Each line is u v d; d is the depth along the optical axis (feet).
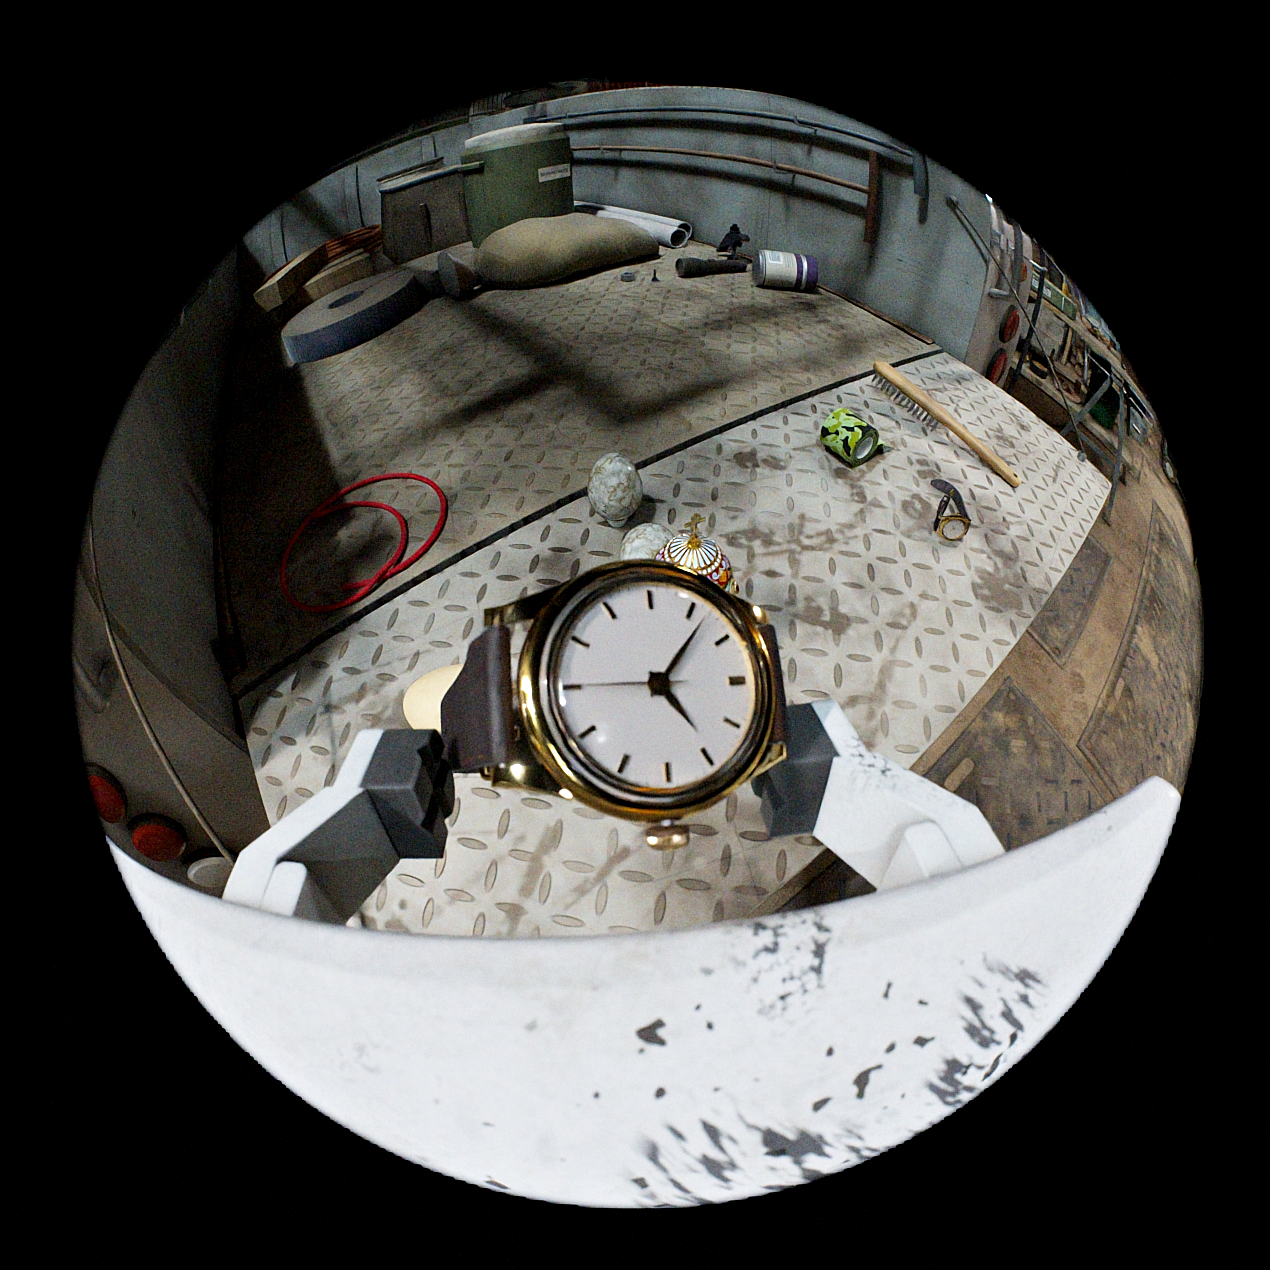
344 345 2.793
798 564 1.683
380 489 1.968
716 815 1.266
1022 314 2.662
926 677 1.448
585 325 2.698
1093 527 5.759
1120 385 4.058
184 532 1.544
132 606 0.947
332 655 1.543
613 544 1.746
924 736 1.349
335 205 4.671
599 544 1.748
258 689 1.479
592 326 2.685
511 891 1.171
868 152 1.892
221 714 1.337
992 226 1.661
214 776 1.412
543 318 2.791
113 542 0.865
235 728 1.398
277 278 3.030
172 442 1.569
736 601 0.247
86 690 0.653
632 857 1.216
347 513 1.904
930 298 2.511
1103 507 6.045
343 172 4.040
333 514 1.908
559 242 2.871
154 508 1.262
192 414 1.964
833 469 1.948
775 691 0.255
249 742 1.375
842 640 1.526
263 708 1.441
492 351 2.574
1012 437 2.163
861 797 0.246
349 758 0.262
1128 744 3.939
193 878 1.534
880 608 1.586
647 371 2.364
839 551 1.715
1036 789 3.859
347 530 1.850
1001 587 1.626
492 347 2.603
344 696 1.463
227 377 3.060
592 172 4.068
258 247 4.227
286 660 1.559
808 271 2.855
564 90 3.379
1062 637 4.730
